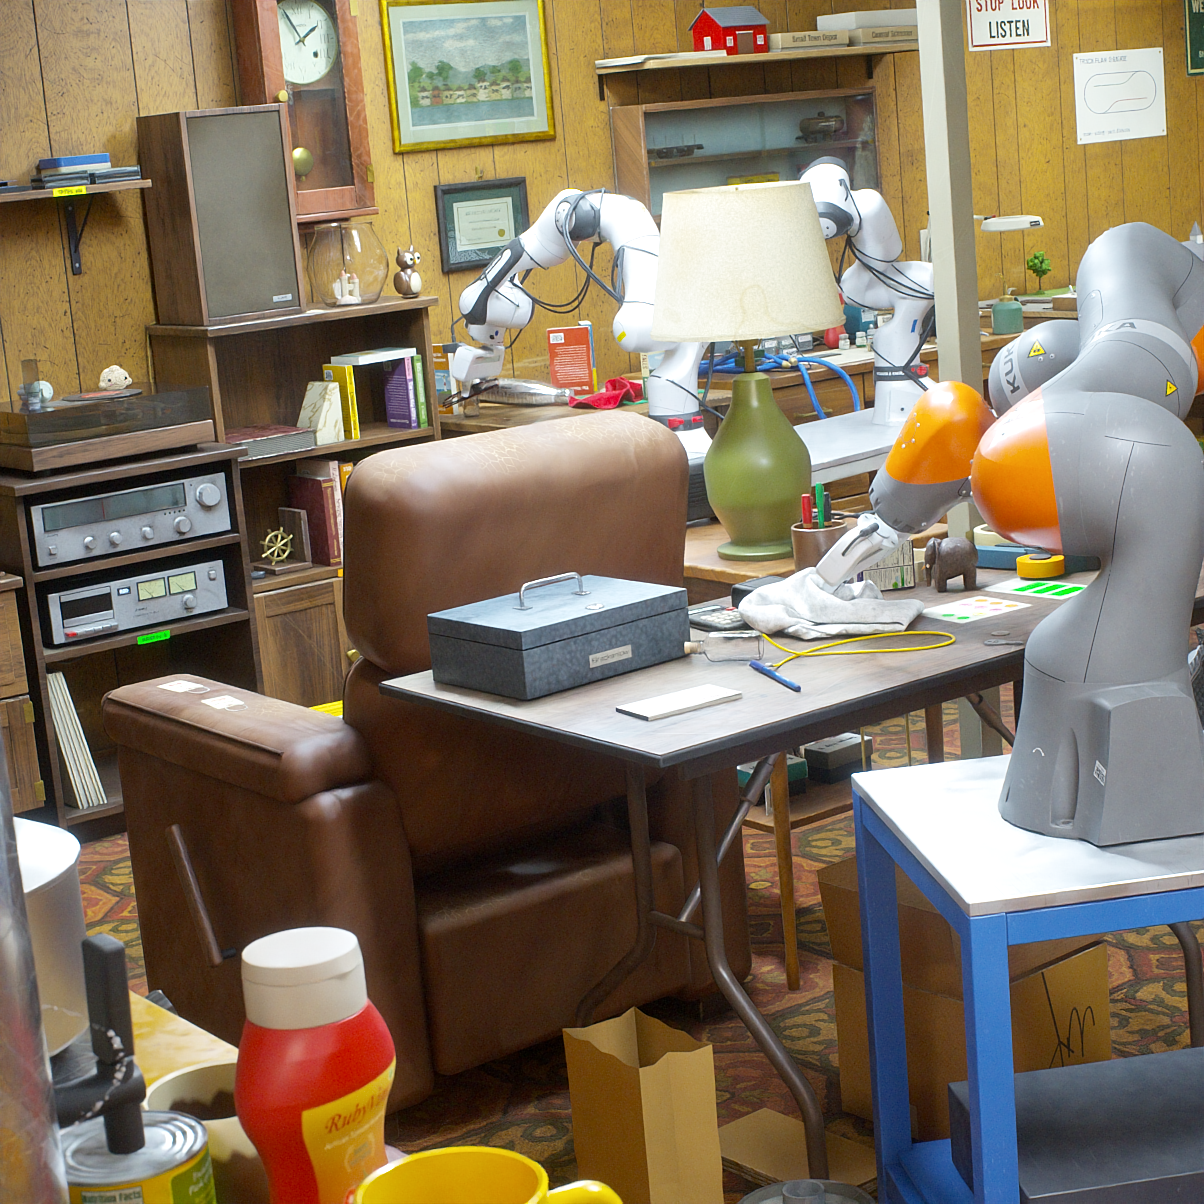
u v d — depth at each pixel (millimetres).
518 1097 3584
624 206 5215
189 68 5521
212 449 5170
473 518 3252
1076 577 3399
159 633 5105
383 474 3250
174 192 5311
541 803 3502
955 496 3058
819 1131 2937
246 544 5235
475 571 3283
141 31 5437
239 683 5359
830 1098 3482
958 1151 2706
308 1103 1016
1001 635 3078
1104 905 2286
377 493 3237
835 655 3053
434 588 3251
